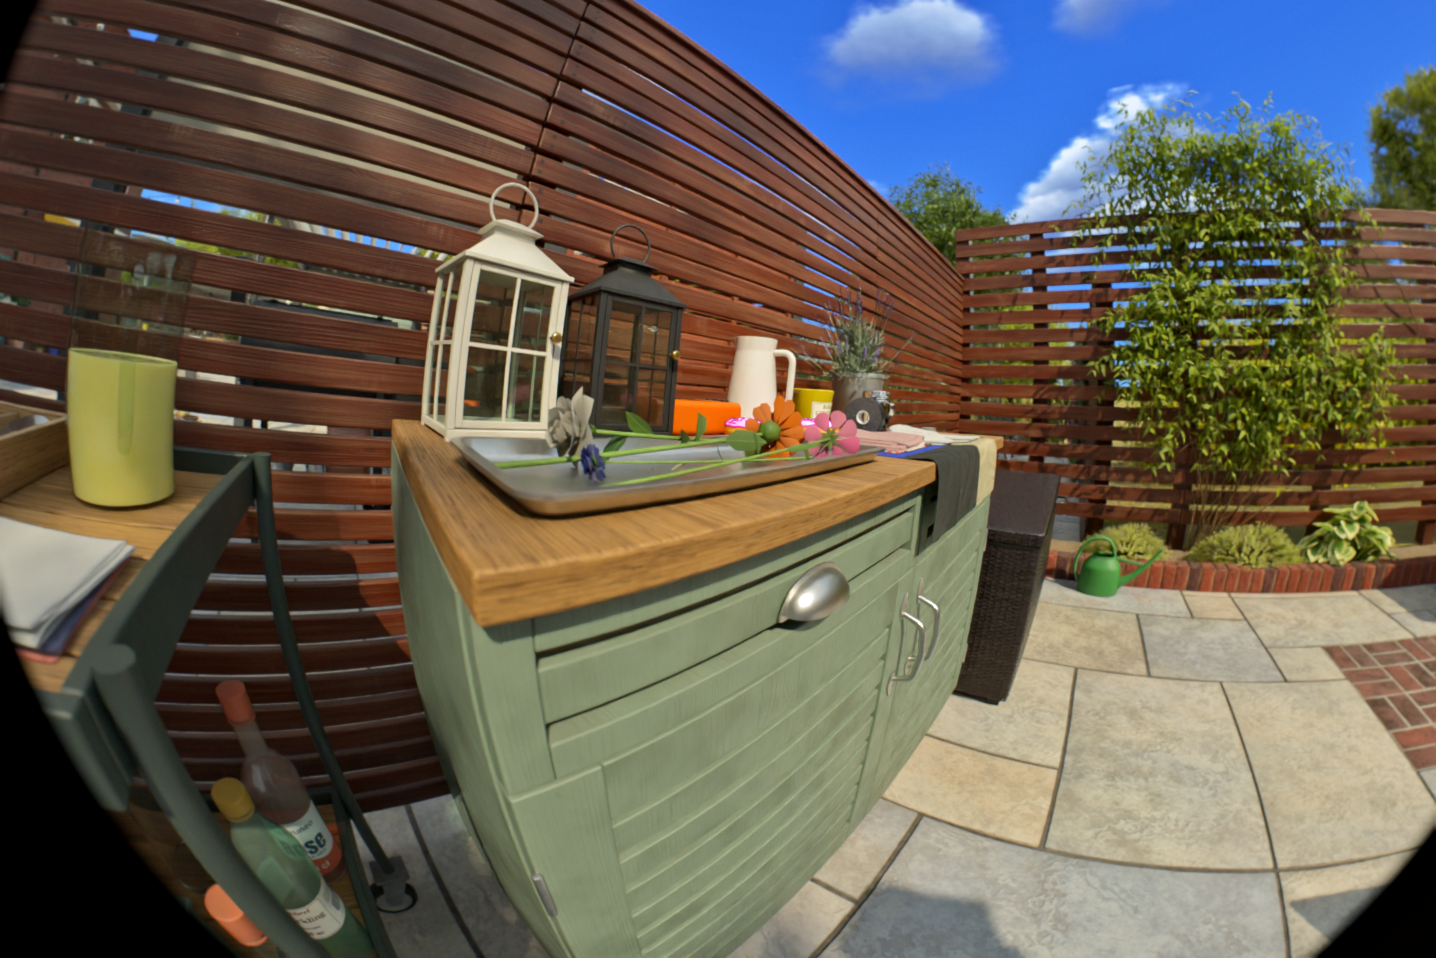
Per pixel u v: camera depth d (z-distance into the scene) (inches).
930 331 88.51
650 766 8.24
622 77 31.43
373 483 18.06
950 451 25.77
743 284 43.47
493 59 22.72
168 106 6.49
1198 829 11.24
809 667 14.18
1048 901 11.18
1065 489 88.77
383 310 19.04
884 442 26.97
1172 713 27.20
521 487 8.12
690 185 37.89
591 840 6.33
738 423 27.11
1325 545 41.19
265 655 10.32
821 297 54.99
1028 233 101.63
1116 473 81.57
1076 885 11.69
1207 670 31.92
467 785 8.64
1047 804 21.18
